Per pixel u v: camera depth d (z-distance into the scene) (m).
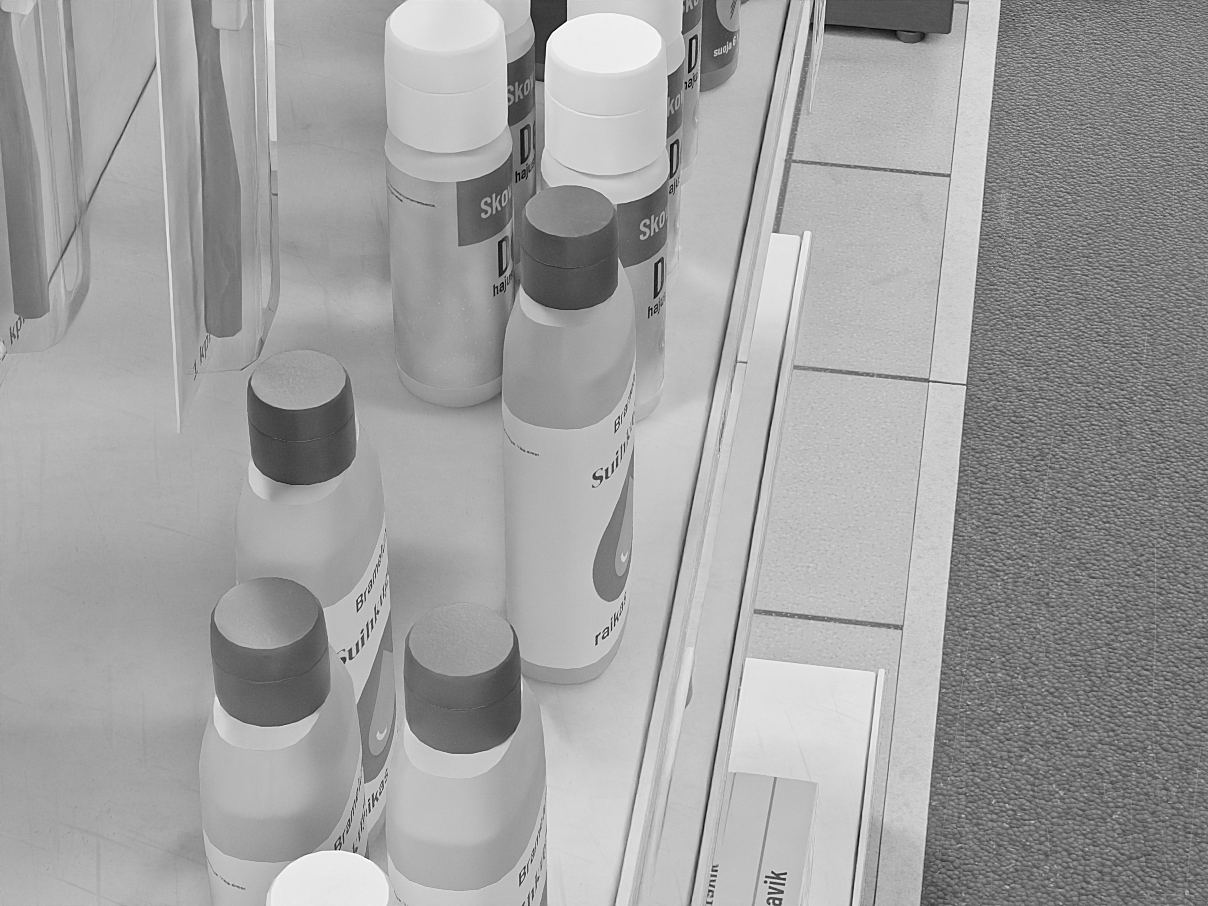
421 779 0.770
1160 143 2.670
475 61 1.026
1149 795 2.052
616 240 0.918
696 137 1.233
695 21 1.188
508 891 0.793
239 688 0.774
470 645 0.766
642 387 1.108
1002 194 2.607
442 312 1.094
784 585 2.214
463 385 1.118
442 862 0.778
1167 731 2.100
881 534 2.259
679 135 1.136
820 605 2.198
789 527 2.265
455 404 1.124
